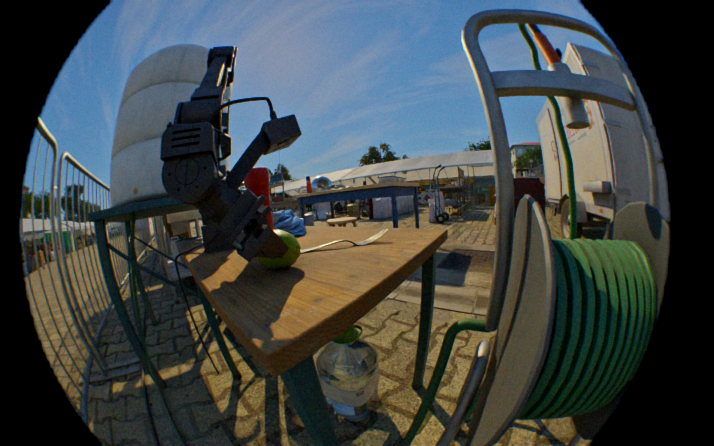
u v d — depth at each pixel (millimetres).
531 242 134
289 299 186
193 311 1094
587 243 105
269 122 225
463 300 1050
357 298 181
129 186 429
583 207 1033
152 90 403
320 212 7336
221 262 335
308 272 262
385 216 5625
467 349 649
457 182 5362
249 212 212
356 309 179
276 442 333
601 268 72
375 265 266
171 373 503
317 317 152
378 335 875
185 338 785
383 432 371
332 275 245
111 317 712
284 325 142
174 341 735
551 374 69
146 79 371
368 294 193
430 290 465
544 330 68
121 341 541
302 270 272
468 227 3232
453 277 1389
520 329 122
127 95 355
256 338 123
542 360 60
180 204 554
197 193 156
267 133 227
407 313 1031
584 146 841
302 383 158
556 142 1576
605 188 562
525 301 129
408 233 459
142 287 794
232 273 271
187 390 448
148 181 471
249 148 236
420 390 512
